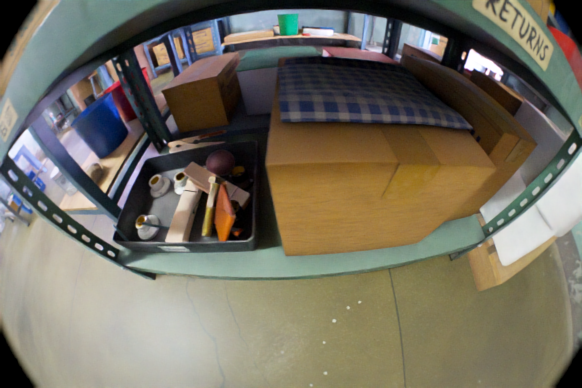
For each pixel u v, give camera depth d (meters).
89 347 0.218
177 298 0.366
